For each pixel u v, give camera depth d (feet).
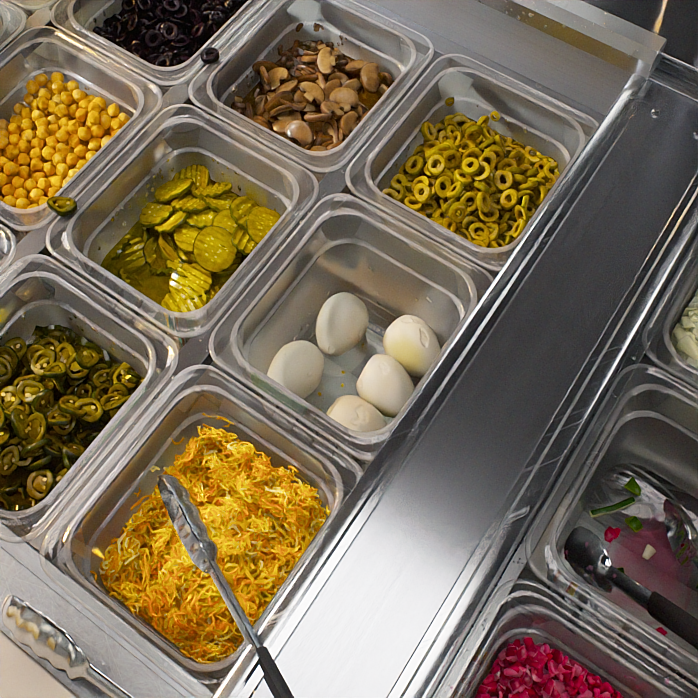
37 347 2.381
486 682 1.962
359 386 2.433
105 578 2.141
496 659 1.995
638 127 2.338
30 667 1.677
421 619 1.755
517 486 1.876
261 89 2.845
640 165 2.279
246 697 1.687
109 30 2.864
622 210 2.213
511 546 1.816
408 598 1.775
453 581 1.789
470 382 1.997
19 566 1.816
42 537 2.026
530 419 1.952
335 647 1.733
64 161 2.682
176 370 2.222
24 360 2.421
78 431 2.322
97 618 1.940
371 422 2.352
